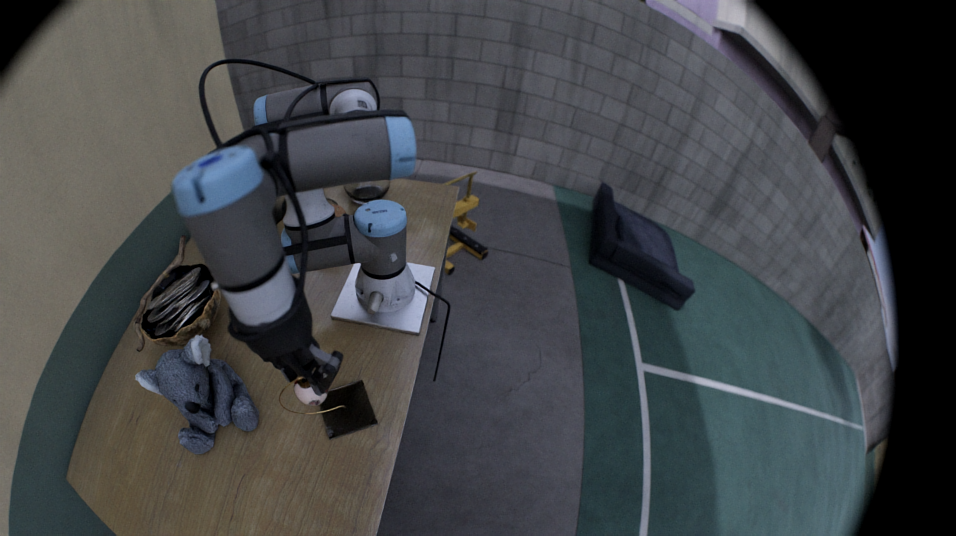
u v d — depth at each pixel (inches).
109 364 22.17
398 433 20.16
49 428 14.67
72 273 16.79
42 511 10.96
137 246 25.00
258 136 8.54
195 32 16.51
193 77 21.38
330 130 8.22
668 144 59.96
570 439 47.41
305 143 8.15
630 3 25.47
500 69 61.91
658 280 60.74
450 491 43.65
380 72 70.01
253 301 8.67
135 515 15.19
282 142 8.07
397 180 36.62
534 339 58.01
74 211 14.84
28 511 8.83
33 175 8.05
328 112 12.97
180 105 22.22
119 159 17.91
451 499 42.98
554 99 65.10
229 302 8.79
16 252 9.03
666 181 71.37
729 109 34.65
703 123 45.90
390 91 75.76
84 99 9.32
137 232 24.38
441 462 46.09
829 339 59.20
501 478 44.51
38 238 11.36
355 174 9.28
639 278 64.23
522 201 83.93
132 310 26.44
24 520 7.72
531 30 47.59
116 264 22.58
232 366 22.55
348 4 48.40
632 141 65.97
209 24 17.35
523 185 89.57
